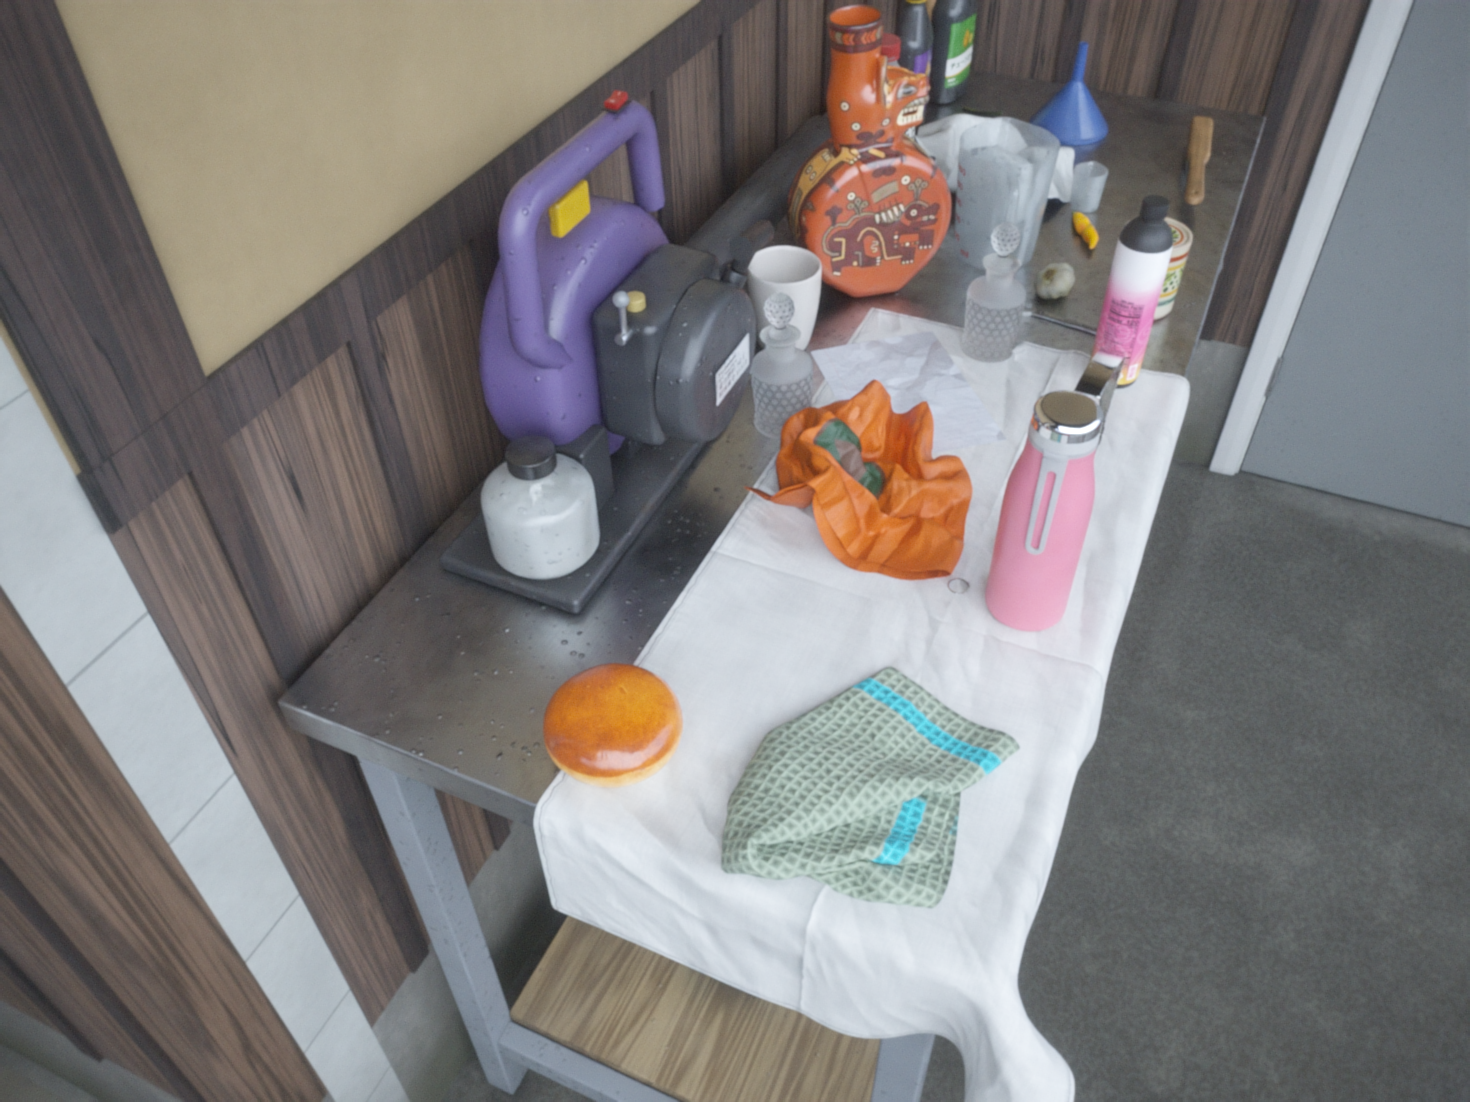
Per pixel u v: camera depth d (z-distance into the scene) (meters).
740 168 1.611
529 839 1.595
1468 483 2.274
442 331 1.083
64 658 0.792
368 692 0.985
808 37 1.704
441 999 1.483
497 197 1.091
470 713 0.968
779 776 0.875
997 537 0.985
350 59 0.879
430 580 1.080
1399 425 2.257
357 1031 1.307
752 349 1.111
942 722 0.949
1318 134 1.985
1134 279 1.179
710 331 1.008
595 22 1.173
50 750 0.803
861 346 1.340
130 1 0.700
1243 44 1.945
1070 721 0.950
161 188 0.757
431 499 1.144
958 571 1.077
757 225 1.051
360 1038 1.318
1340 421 2.303
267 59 0.807
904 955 0.810
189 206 0.782
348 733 0.960
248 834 1.029
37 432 0.724
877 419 1.164
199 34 0.751
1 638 0.742
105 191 0.714
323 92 0.863
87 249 0.714
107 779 0.858
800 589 1.063
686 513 1.141
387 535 1.094
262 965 1.104
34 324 0.695
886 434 1.191
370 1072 1.363
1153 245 1.153
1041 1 2.034
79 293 0.717
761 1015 1.455
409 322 1.034
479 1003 1.372
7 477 0.714
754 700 0.973
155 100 0.735
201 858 0.980
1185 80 2.018
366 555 1.072
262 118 0.818
